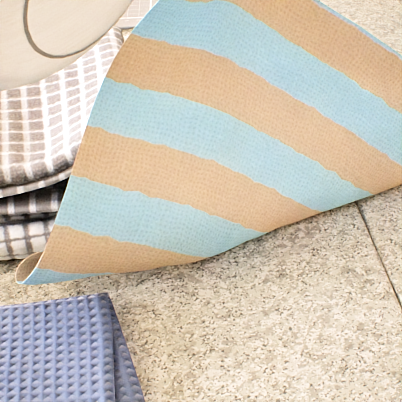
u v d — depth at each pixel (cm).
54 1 14.6
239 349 43.3
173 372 42.1
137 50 42.4
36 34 15.0
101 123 42.6
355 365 42.1
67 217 42.5
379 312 45.3
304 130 47.9
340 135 48.7
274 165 47.4
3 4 13.8
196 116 45.0
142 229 44.2
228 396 40.7
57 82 52.9
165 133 44.3
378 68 48.1
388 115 49.4
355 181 50.3
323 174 49.1
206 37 44.6
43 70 16.3
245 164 46.4
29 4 14.2
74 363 41.4
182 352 43.3
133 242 44.3
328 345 43.4
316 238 50.8
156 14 41.4
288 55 46.5
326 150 48.6
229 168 46.0
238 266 48.9
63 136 48.3
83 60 54.8
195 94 44.9
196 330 44.6
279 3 45.4
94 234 43.3
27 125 50.1
